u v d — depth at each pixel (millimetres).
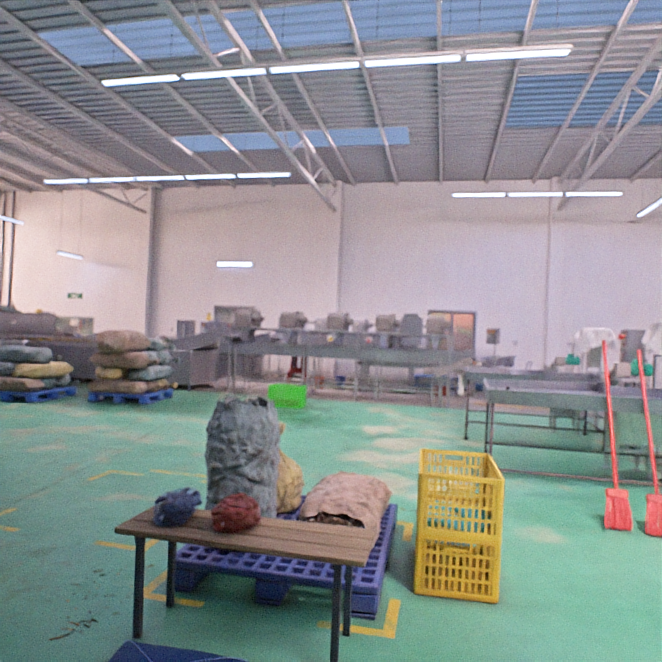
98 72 9742
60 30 8365
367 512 2575
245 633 2117
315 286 16159
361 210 15889
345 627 2129
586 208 14562
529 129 11486
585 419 7368
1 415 6889
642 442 4930
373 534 2100
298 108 11015
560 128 11272
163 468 4626
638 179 14288
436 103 10436
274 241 16452
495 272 15055
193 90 10363
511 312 14951
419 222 15523
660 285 14144
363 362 11311
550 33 7872
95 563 2684
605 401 3941
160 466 4689
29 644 1960
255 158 14285
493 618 2312
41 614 2174
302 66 6675
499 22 7615
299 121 11687
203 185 17123
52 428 6185
